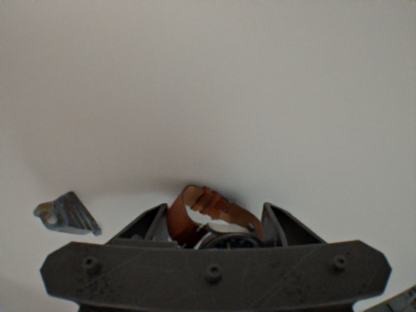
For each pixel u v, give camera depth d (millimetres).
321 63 136
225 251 69
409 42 139
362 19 126
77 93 118
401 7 126
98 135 131
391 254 279
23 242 154
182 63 122
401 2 124
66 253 67
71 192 140
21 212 142
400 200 220
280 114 146
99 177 142
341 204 197
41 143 125
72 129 126
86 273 61
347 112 155
